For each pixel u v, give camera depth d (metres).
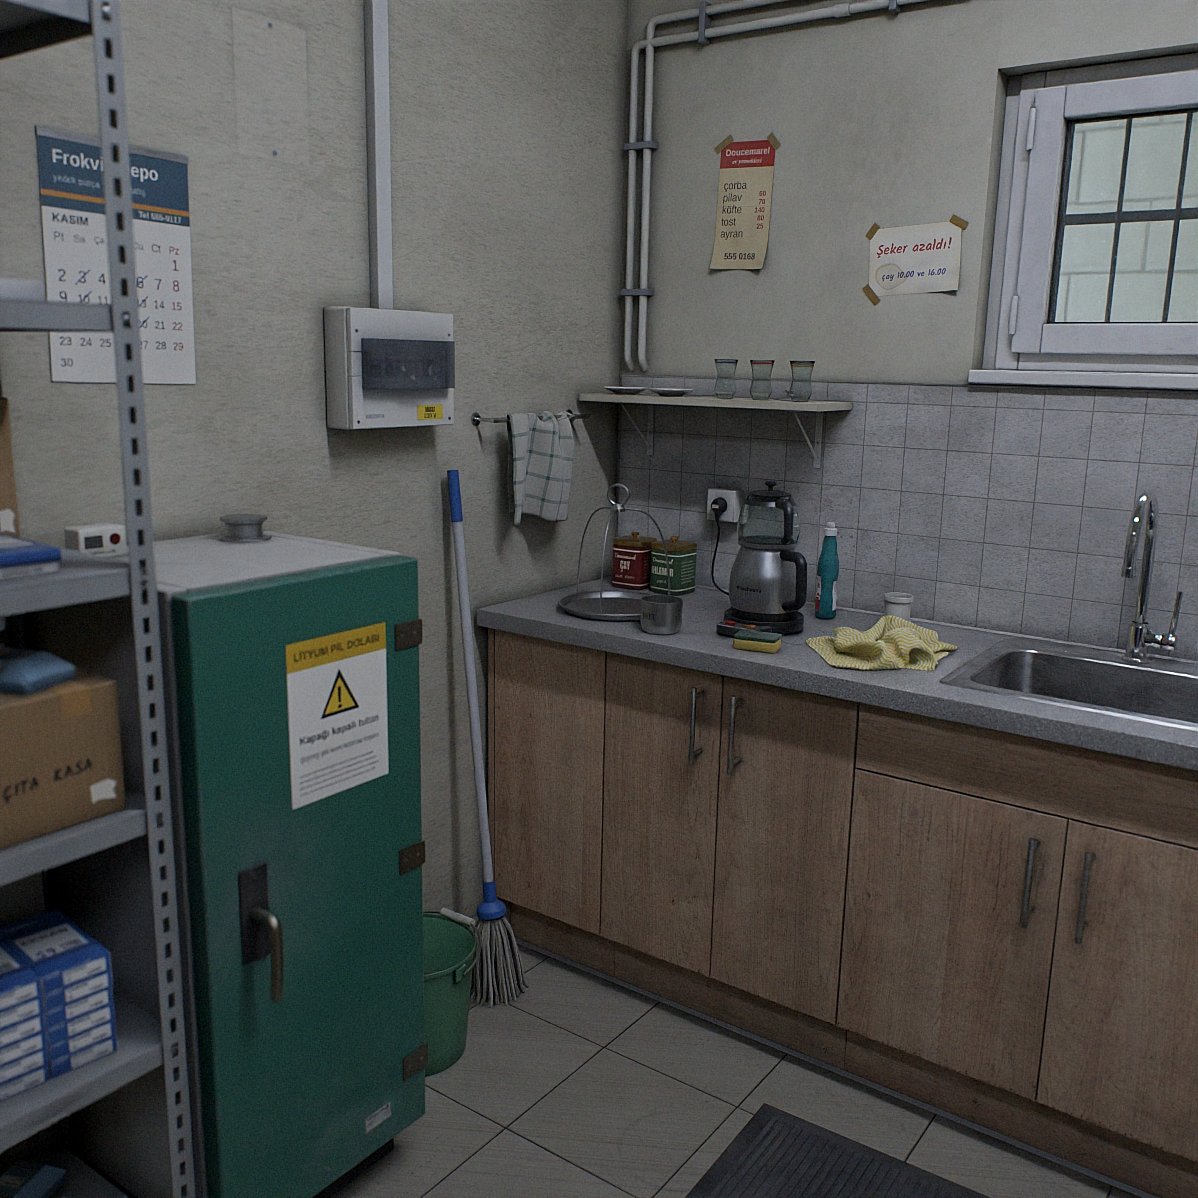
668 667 2.407
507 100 2.523
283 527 2.179
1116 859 1.924
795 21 2.557
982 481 2.489
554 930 2.818
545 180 2.666
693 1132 2.202
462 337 2.511
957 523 2.537
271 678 1.646
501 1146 2.152
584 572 3.017
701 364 2.868
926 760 2.097
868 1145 2.176
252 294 2.049
